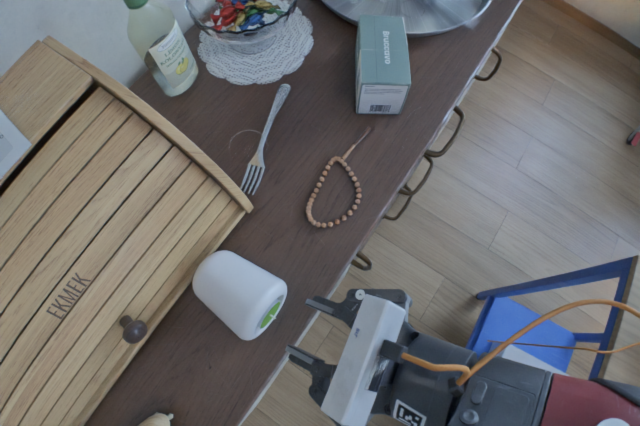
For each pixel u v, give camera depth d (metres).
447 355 0.260
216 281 0.387
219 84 0.550
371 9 0.593
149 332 0.422
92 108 0.338
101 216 0.334
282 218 0.482
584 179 1.429
